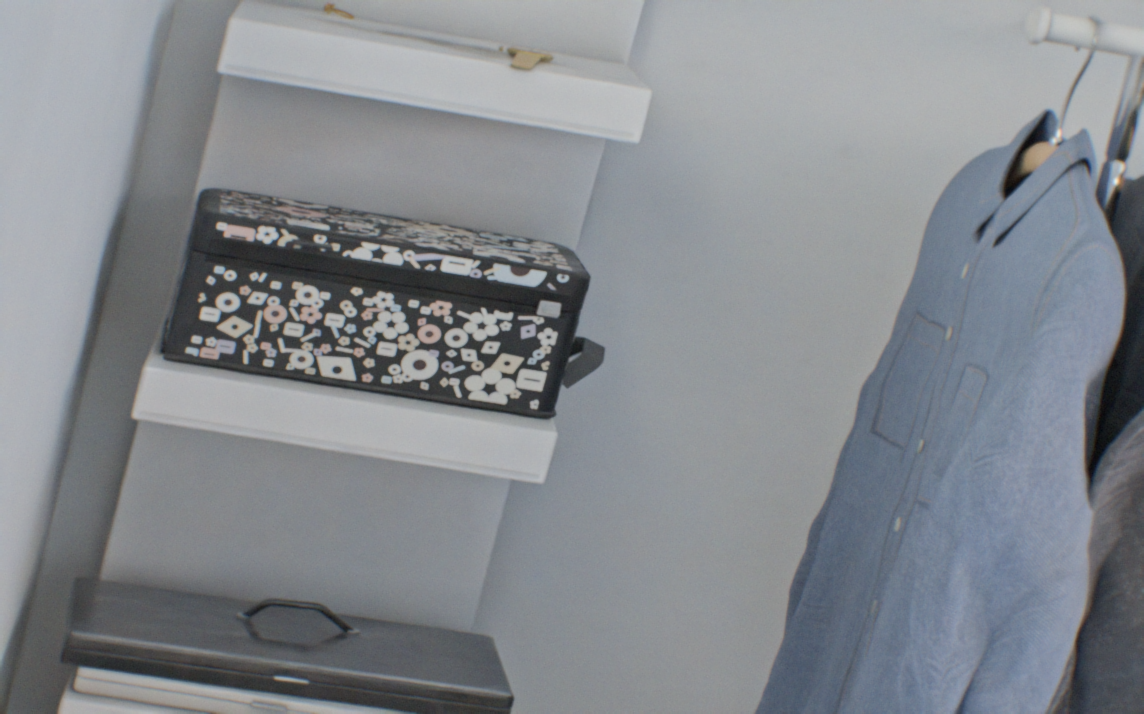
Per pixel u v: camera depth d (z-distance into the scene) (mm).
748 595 2758
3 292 1519
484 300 2420
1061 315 2133
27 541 2388
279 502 2656
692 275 2680
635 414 2711
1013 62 2643
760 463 2727
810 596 2612
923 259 2567
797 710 2624
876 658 2306
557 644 2763
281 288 2406
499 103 2341
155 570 2664
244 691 2464
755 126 2648
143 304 2667
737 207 2666
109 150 2154
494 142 2594
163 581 2667
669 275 2679
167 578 2667
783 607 2763
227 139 2583
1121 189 2380
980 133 2658
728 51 2631
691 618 2762
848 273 2685
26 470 2124
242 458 2646
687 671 2775
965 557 2160
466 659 2577
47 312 1913
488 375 2435
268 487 2652
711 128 2647
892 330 2607
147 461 2642
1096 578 2213
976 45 2638
